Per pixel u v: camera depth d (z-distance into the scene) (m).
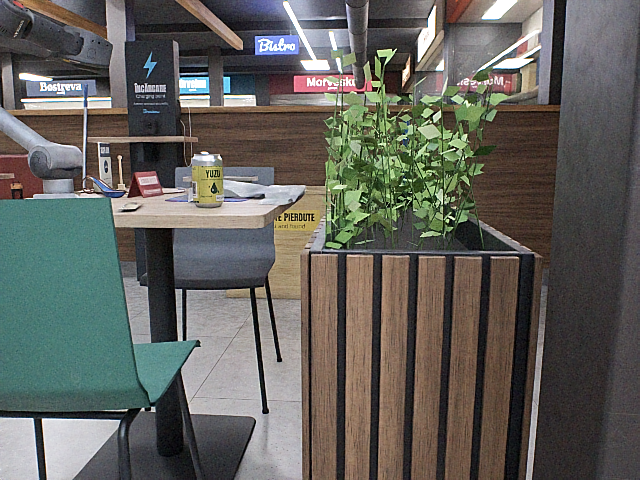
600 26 0.475
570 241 0.544
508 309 0.713
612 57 0.452
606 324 0.460
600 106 0.476
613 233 0.450
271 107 3.279
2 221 0.661
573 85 0.538
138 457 1.421
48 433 1.566
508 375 0.728
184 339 2.097
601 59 0.474
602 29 0.471
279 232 2.969
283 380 1.949
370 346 0.737
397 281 0.718
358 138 0.808
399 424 0.753
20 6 1.132
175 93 3.220
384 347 0.736
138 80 3.215
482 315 0.729
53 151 1.128
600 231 0.475
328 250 0.733
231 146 3.359
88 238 0.686
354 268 0.720
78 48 1.261
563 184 0.564
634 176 0.423
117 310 0.729
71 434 1.563
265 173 1.985
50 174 1.127
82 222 0.678
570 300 0.541
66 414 0.843
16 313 0.705
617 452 0.464
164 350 1.057
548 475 0.593
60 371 0.741
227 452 1.449
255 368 2.057
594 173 0.488
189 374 1.999
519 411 0.748
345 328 0.748
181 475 1.342
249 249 1.983
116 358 0.752
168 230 1.341
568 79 0.552
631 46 0.419
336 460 0.772
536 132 3.197
